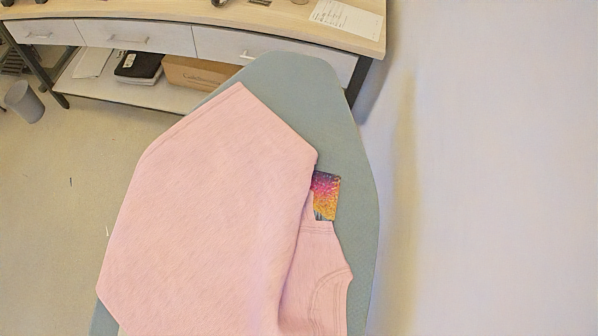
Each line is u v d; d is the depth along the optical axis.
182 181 0.447
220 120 0.499
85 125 1.408
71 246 1.143
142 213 0.416
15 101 1.248
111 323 0.346
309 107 0.539
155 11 0.727
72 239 1.157
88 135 1.387
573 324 0.136
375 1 0.861
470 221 0.316
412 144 0.569
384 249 0.590
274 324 0.340
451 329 0.287
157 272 0.385
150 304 0.364
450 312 0.301
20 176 1.223
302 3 0.792
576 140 0.174
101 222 1.218
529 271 0.200
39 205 1.186
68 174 1.281
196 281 0.389
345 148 0.513
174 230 0.414
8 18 0.721
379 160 0.790
